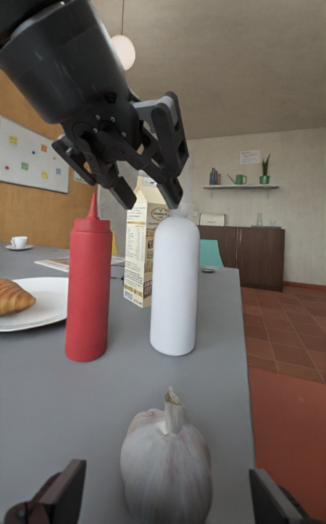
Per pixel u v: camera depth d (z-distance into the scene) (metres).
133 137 0.168
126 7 2.016
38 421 0.172
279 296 2.650
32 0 0.110
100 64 0.133
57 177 2.552
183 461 0.114
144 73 2.781
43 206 2.392
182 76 2.749
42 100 0.136
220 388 0.217
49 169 2.438
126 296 0.455
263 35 2.167
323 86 2.576
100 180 0.227
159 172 0.185
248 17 2.022
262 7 1.929
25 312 0.358
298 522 0.067
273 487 0.085
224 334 0.325
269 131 3.261
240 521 0.117
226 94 2.894
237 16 2.023
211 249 1.287
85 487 0.130
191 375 0.234
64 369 0.234
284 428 0.463
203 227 3.171
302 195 3.095
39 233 2.354
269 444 0.427
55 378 0.220
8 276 0.569
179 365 0.250
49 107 0.139
